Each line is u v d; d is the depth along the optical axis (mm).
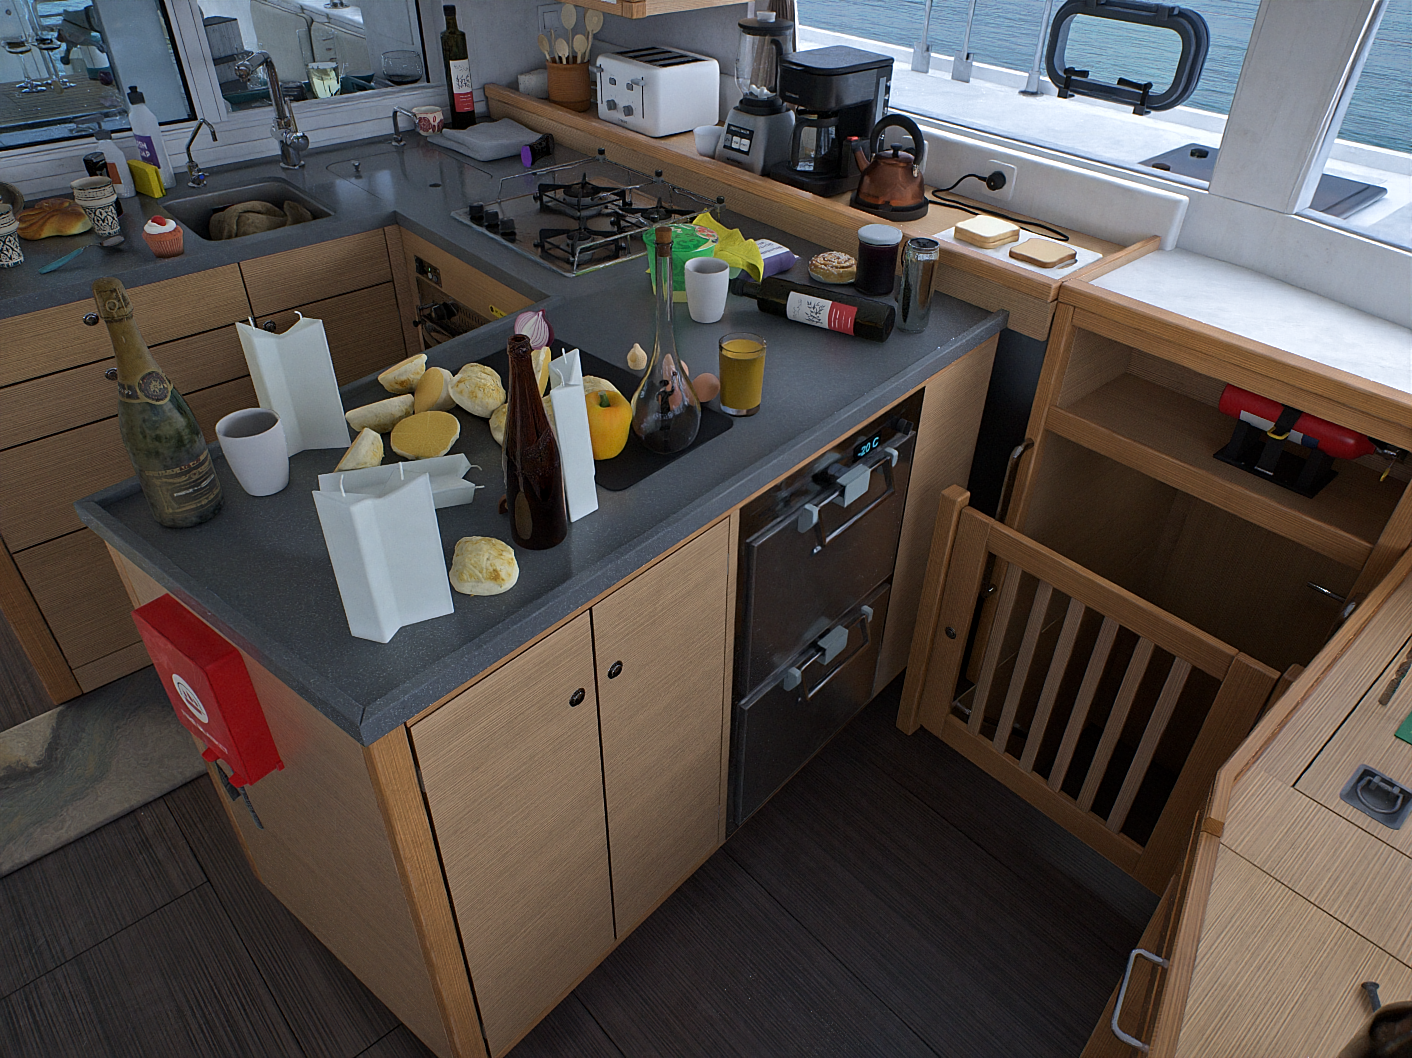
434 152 2643
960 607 1949
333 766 1172
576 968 1639
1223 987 959
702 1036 1681
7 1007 1699
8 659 2370
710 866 1948
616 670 1339
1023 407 2434
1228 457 1800
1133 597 1644
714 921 1853
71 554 2115
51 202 2125
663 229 1274
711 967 1780
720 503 1353
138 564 1243
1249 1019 934
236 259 2052
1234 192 1876
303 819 1387
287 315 2193
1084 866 1964
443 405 1486
